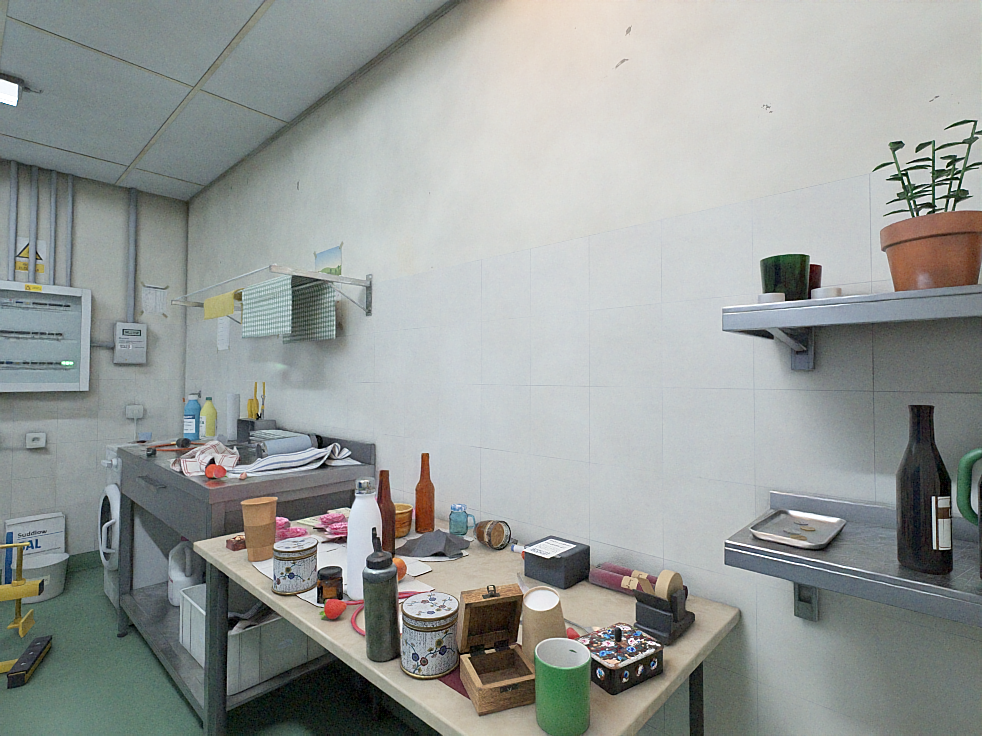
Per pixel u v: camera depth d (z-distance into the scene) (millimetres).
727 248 1086
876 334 906
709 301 1110
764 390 1030
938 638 840
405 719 1804
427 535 1383
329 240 2264
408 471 1832
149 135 2673
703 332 1117
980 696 805
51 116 2480
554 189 1408
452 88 1713
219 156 2926
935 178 712
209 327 3325
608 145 1293
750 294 1052
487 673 806
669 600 955
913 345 871
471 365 1620
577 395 1340
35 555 2939
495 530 1413
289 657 1774
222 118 2494
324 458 1943
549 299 1411
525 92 1489
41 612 2626
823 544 758
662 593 951
